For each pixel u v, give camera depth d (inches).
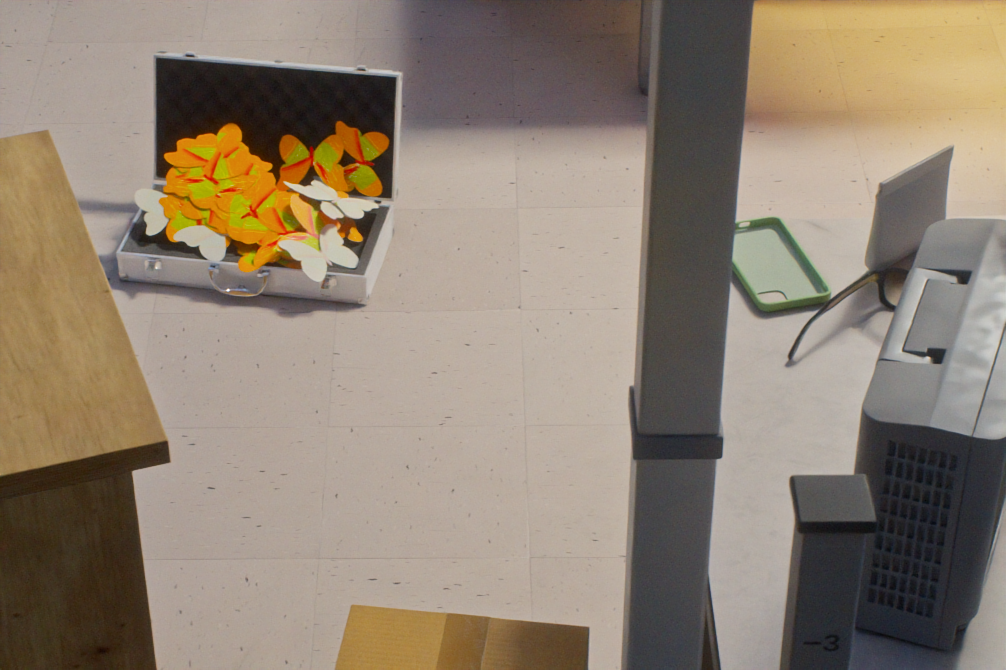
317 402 141.34
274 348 145.90
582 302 148.59
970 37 173.25
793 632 47.97
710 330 60.22
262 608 126.96
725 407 87.88
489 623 96.81
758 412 87.57
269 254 149.42
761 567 80.73
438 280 151.14
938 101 166.29
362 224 154.45
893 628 77.26
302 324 147.83
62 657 90.07
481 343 145.50
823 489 46.65
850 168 159.83
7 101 171.33
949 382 73.55
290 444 138.20
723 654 77.42
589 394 140.97
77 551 87.09
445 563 129.31
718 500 83.63
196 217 151.49
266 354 145.43
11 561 86.43
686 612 66.49
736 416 87.42
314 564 129.65
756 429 86.77
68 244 95.70
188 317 148.90
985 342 75.13
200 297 150.61
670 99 55.96
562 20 177.94
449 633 96.42
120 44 177.54
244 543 131.28
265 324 147.98
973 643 77.45
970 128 163.25
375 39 176.74
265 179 152.48
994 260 78.73
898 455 73.11
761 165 160.60
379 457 136.92
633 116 166.41
